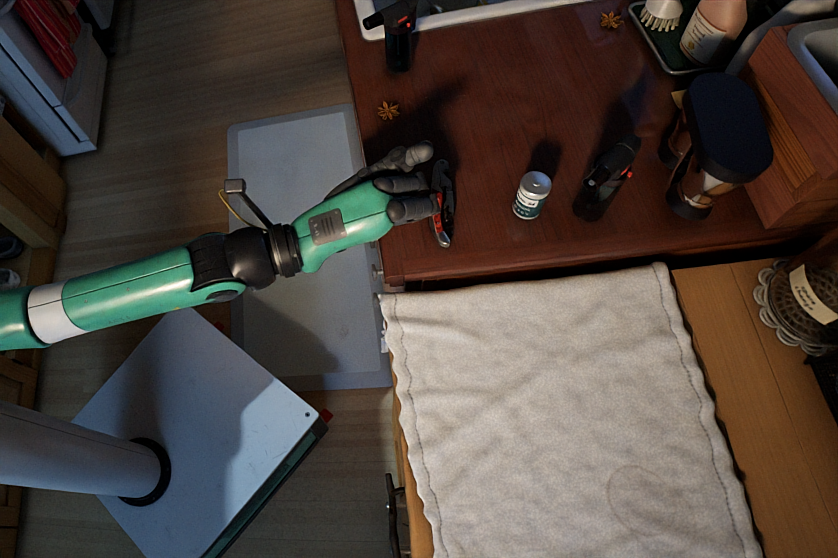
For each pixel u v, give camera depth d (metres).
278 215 1.772
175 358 1.366
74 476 0.907
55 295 0.697
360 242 0.592
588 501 0.500
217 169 1.961
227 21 2.305
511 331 0.606
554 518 0.506
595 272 0.644
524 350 0.590
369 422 1.398
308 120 1.901
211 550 1.205
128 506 1.235
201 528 1.156
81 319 0.685
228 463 1.201
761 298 0.511
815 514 0.418
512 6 0.754
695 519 0.453
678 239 0.545
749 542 0.422
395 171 0.599
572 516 0.500
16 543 1.590
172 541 1.164
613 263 0.619
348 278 1.589
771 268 0.521
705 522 0.447
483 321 0.623
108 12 2.302
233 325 1.663
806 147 0.435
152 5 2.547
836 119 0.397
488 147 0.683
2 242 2.081
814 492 0.425
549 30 0.724
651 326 0.544
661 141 0.597
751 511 0.440
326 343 1.526
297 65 2.049
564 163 0.634
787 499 0.431
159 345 1.398
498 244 0.623
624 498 0.488
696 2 0.650
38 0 1.743
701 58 0.597
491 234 0.632
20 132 2.099
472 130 0.702
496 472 0.546
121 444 1.093
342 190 0.614
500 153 0.673
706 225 0.537
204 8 2.400
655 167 0.587
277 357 1.560
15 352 1.856
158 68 2.323
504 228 0.629
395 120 0.753
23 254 2.048
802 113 0.434
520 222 0.624
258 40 2.185
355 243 0.594
